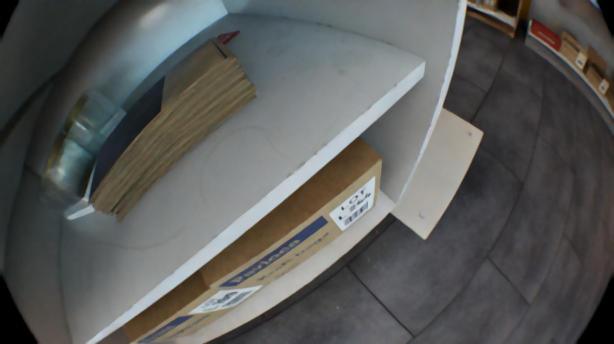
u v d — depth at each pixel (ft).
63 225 0.756
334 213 0.876
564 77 1.358
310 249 1.124
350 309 1.340
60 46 0.288
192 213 0.374
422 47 0.391
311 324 1.344
